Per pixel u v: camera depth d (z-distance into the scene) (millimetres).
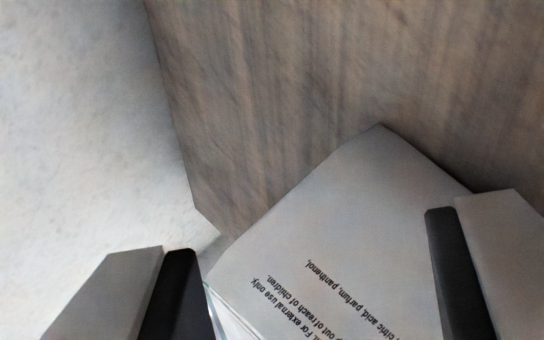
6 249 514
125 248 618
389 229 293
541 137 249
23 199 493
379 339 277
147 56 488
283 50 334
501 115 256
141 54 483
